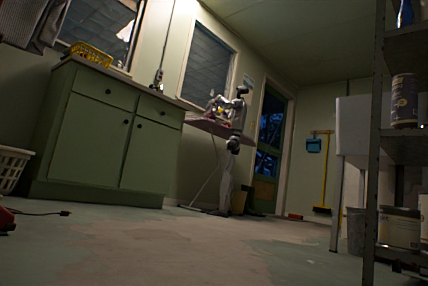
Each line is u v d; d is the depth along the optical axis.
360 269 1.063
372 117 0.872
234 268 0.782
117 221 1.241
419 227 0.771
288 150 4.584
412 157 1.037
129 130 1.948
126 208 1.808
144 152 2.019
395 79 0.901
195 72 5.046
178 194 2.803
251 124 3.786
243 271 0.766
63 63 1.730
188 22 2.928
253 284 0.664
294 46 3.640
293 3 2.857
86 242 0.789
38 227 0.868
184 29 2.885
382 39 0.912
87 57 1.718
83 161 1.687
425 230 0.825
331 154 4.207
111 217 1.324
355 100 1.492
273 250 1.171
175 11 2.794
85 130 1.698
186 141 2.893
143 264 0.676
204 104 6.961
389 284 0.894
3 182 1.398
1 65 1.719
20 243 0.674
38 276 0.498
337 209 1.432
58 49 1.967
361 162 1.600
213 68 4.722
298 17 3.059
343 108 1.528
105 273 0.571
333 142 4.234
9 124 1.747
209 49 4.268
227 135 3.039
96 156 1.749
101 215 1.331
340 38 3.303
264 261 0.934
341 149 1.492
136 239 0.941
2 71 1.722
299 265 0.958
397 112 0.867
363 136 1.428
